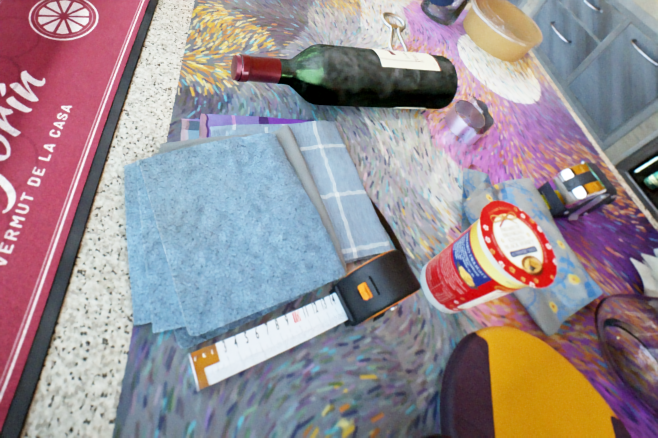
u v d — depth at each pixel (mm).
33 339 249
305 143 443
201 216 337
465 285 301
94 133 394
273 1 665
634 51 1772
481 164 491
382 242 370
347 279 311
